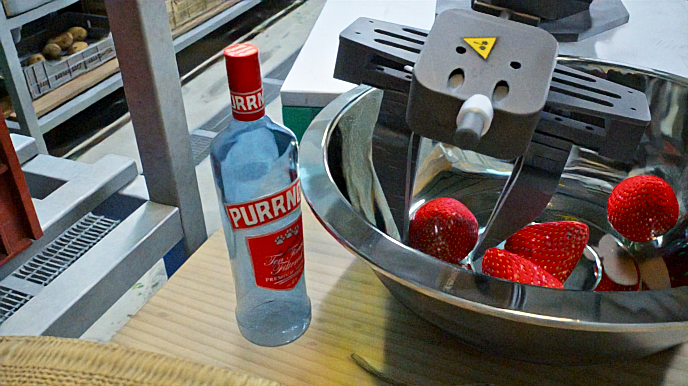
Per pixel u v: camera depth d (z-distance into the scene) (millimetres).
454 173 474
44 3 2117
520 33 255
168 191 534
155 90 486
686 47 669
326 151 366
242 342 362
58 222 505
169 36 488
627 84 446
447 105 239
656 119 438
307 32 3317
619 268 400
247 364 349
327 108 414
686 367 336
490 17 260
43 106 2196
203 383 198
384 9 799
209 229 1972
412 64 321
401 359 348
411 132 348
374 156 358
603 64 450
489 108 231
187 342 363
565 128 327
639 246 417
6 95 2280
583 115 346
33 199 2142
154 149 516
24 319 436
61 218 507
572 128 326
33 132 2100
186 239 558
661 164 436
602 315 257
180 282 405
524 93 237
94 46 2427
